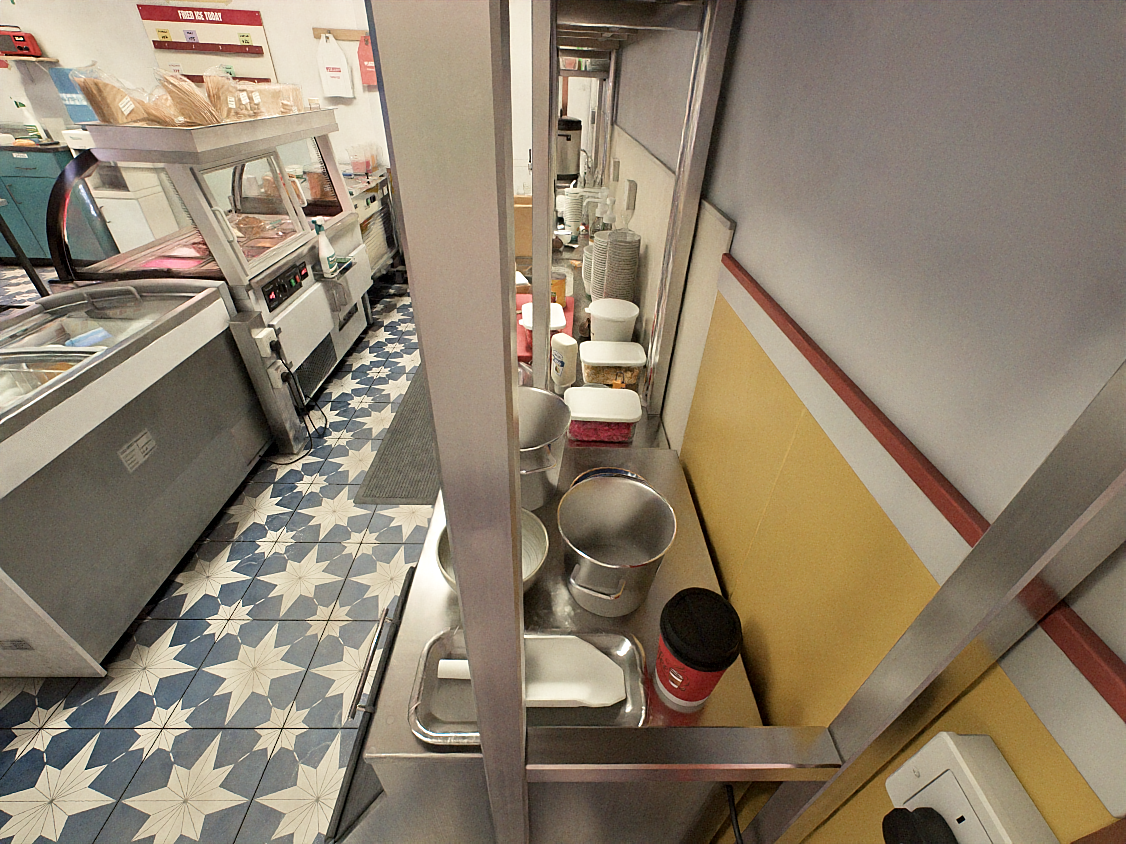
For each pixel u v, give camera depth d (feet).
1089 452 0.672
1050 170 0.877
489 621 0.798
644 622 2.063
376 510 6.072
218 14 10.534
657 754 1.204
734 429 2.296
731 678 1.883
